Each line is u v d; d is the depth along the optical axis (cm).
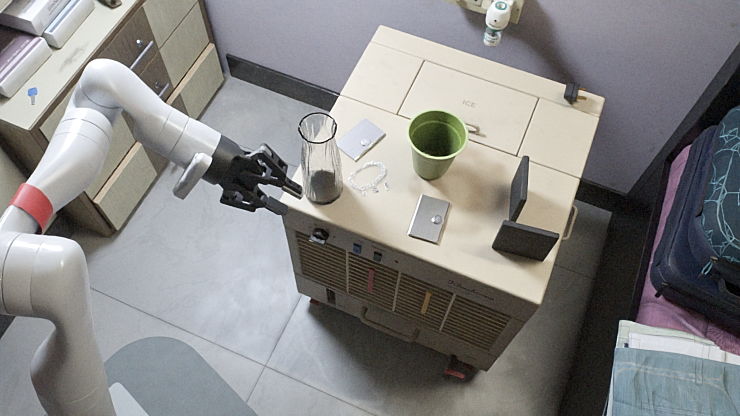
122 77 84.4
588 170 175.6
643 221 145.2
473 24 148.5
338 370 161.9
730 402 102.8
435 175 121.9
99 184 164.1
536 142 128.7
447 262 115.6
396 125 130.4
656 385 104.7
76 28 146.2
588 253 178.9
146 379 130.5
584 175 178.2
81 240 178.7
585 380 141.6
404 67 137.9
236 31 188.5
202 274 174.2
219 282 173.1
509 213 119.6
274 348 164.5
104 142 80.0
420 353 164.3
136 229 180.6
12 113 134.4
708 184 109.8
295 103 203.2
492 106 133.1
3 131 140.0
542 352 165.0
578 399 141.1
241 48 194.7
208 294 171.4
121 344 164.4
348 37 170.3
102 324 166.9
